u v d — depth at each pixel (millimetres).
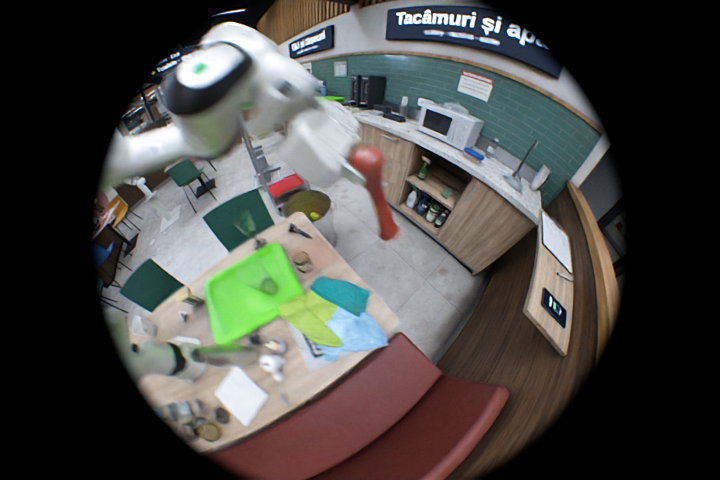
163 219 1680
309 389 380
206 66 66
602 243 267
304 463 320
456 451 187
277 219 1738
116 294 805
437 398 482
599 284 187
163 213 1542
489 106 893
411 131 1212
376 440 430
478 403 300
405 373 629
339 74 1781
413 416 468
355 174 229
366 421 487
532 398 191
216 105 98
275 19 1478
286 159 168
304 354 446
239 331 443
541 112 587
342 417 496
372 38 1097
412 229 1733
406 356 679
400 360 668
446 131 1052
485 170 923
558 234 470
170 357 235
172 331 387
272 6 1180
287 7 1117
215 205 1871
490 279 1279
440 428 309
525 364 319
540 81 445
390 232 364
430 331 1135
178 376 246
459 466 154
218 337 414
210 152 170
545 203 917
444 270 1458
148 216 1736
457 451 186
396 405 535
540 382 210
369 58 1326
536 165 848
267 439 372
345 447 398
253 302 526
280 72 124
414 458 236
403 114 1479
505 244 974
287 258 649
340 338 460
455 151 1046
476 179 939
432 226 1608
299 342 467
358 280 612
